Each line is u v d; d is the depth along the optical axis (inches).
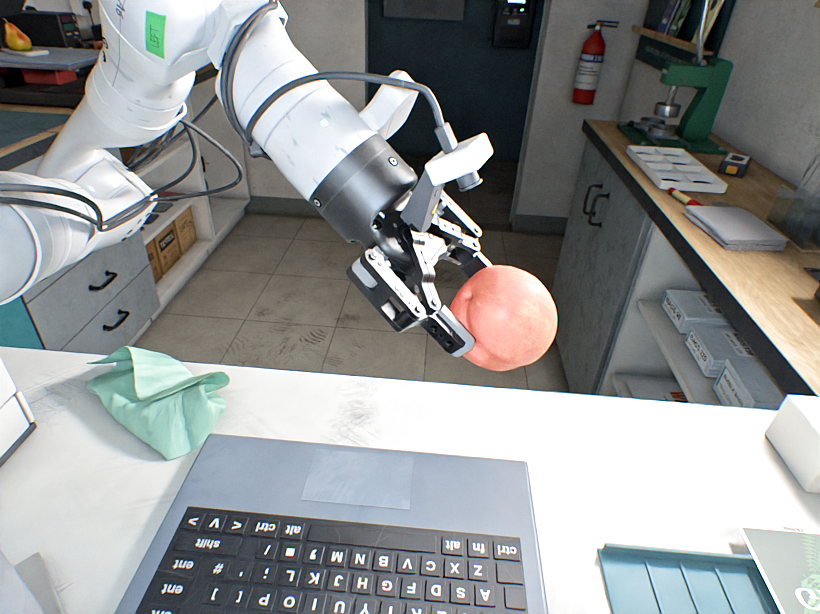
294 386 24.35
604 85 103.56
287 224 120.90
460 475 19.63
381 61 154.91
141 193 22.97
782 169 54.11
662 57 85.47
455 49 151.62
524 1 139.55
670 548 17.57
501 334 14.43
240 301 93.09
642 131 64.84
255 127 14.40
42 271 15.23
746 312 31.59
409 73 156.17
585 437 22.45
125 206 21.25
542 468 20.95
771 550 17.62
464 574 16.42
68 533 17.73
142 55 14.31
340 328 87.55
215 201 119.81
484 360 15.29
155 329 85.10
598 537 18.48
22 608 13.80
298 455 20.10
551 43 100.17
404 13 141.04
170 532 17.18
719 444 22.43
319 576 16.11
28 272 14.59
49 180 17.40
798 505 19.96
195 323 86.96
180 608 15.19
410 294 13.93
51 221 15.63
